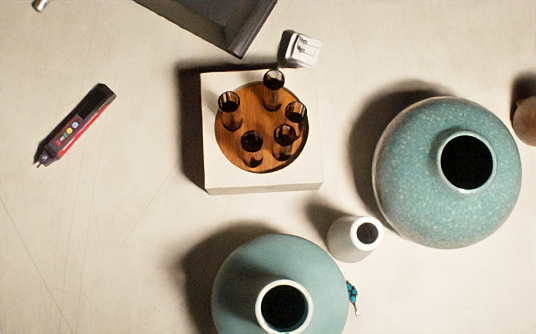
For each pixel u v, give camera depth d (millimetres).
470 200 785
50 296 910
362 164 942
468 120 811
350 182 937
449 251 922
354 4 980
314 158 855
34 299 909
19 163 940
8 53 967
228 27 877
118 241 923
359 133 949
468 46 971
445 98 842
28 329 902
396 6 980
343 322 803
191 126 949
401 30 974
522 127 913
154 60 965
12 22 975
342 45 970
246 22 954
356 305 910
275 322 895
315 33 972
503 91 960
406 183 805
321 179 850
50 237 923
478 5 982
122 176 938
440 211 795
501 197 799
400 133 825
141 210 930
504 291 913
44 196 932
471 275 917
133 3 979
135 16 976
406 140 815
